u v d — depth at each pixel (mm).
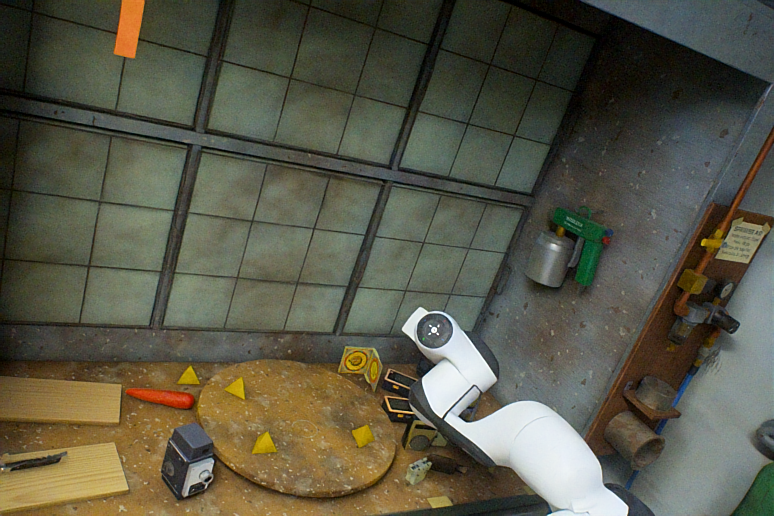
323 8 1472
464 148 1827
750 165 1446
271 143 1570
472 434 1048
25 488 1207
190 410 1569
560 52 1817
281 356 1876
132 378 1608
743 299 1657
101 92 1352
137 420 1480
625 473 1906
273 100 1521
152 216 1525
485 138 1843
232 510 1331
